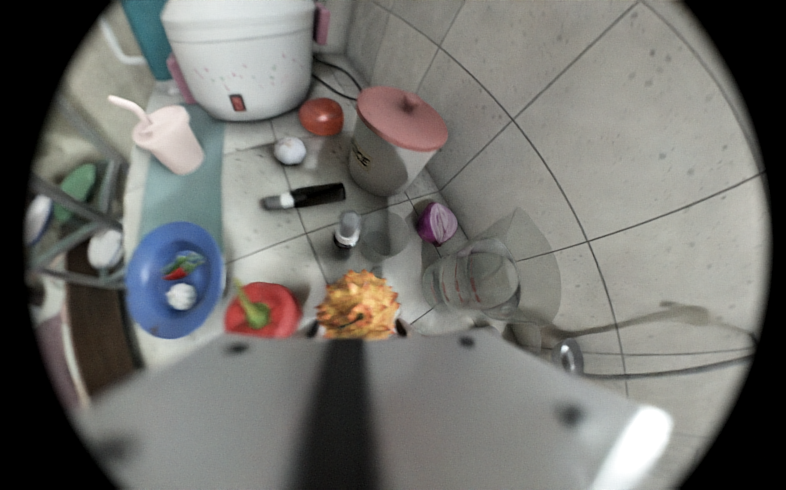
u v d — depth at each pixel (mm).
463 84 232
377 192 303
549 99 153
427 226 271
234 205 218
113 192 228
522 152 211
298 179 269
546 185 201
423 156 229
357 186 306
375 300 136
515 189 241
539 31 118
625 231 135
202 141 217
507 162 235
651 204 104
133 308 104
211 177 211
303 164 281
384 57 333
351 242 183
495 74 188
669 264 97
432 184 378
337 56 442
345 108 364
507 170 240
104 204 200
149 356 112
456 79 237
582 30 86
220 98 187
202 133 219
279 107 262
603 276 168
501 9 130
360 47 379
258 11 112
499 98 202
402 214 322
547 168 192
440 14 190
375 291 144
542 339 274
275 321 147
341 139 328
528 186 223
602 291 172
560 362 186
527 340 306
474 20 163
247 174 238
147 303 119
